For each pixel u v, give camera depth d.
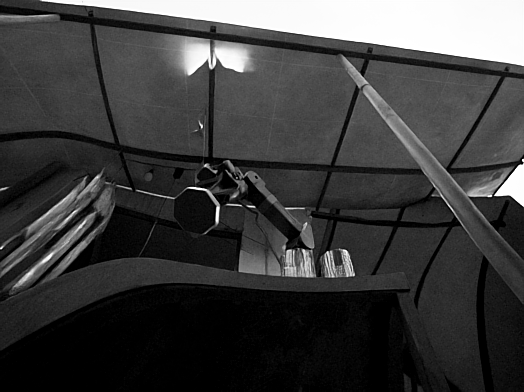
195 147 2.353
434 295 3.355
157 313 0.413
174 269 0.399
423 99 2.245
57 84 1.889
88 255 2.994
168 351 0.426
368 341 0.468
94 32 1.772
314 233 3.338
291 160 2.551
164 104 2.078
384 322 0.446
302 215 2.853
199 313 0.423
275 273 2.071
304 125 2.278
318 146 2.453
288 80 2.044
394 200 2.983
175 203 0.667
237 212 2.741
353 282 0.433
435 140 2.504
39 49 1.740
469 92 2.268
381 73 2.137
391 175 2.762
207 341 0.433
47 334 0.365
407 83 2.170
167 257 3.231
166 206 2.581
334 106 2.233
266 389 0.458
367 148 2.497
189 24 1.837
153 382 0.429
